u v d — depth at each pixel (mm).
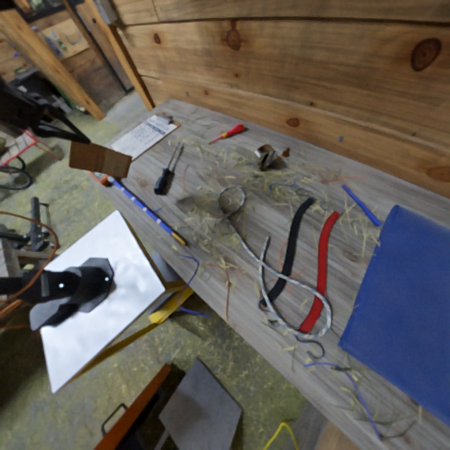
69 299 388
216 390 809
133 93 2884
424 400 197
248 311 289
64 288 385
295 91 386
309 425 658
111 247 534
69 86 2027
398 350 226
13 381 980
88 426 826
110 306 443
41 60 1741
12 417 888
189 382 801
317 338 254
